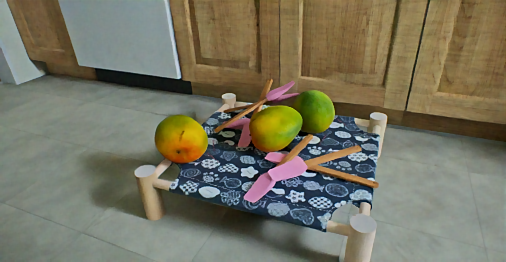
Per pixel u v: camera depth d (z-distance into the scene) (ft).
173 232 2.661
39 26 5.307
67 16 4.915
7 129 4.287
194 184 2.553
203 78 4.541
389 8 3.252
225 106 3.779
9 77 5.697
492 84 3.211
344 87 3.810
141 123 4.324
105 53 4.976
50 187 3.213
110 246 2.555
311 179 2.587
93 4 4.610
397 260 2.368
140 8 4.334
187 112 4.569
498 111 3.302
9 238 2.657
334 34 3.569
